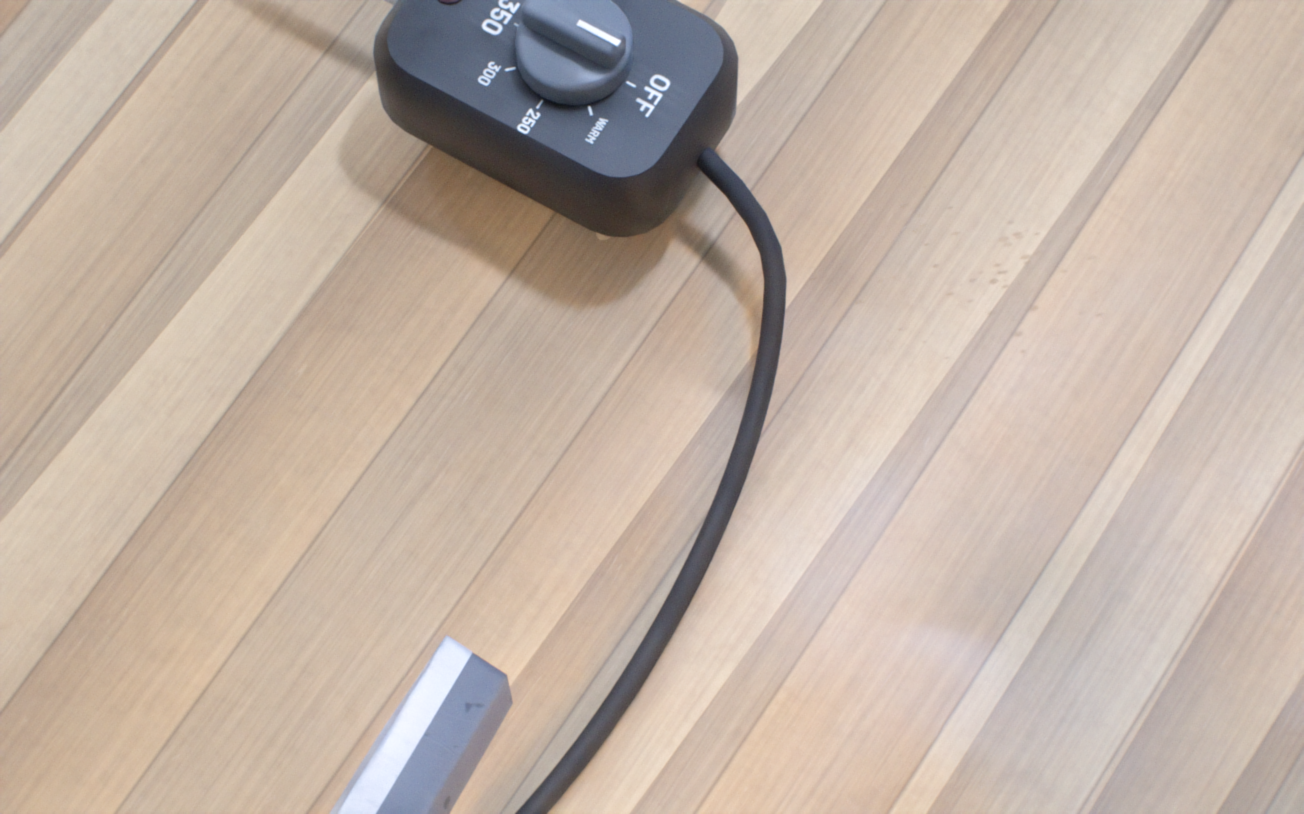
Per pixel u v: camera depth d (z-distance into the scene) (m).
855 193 0.888
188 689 0.833
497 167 0.860
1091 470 0.854
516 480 0.855
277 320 0.875
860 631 0.837
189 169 0.893
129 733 0.828
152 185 0.892
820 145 0.894
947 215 0.885
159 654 0.836
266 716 0.829
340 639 0.838
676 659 0.834
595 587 0.843
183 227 0.886
